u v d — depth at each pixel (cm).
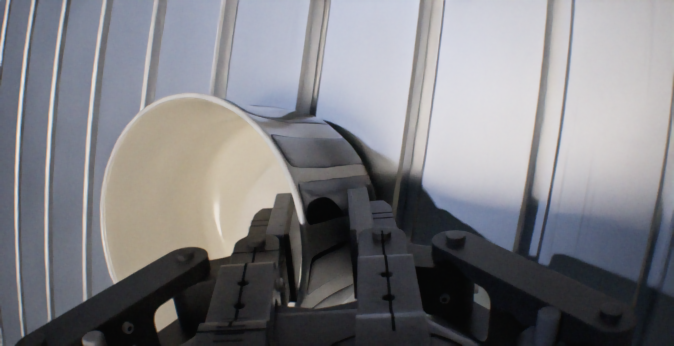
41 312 36.3
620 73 16.8
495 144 19.3
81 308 10.8
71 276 33.4
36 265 35.9
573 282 10.4
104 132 30.2
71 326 10.1
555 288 10.3
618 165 17.1
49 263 35.3
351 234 14.4
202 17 25.8
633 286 17.0
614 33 16.7
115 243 20.5
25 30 35.1
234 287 10.5
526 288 10.5
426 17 20.9
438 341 9.3
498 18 18.8
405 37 20.7
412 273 10.6
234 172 24.4
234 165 24.4
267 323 9.0
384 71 21.3
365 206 15.9
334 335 9.7
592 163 17.6
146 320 11.3
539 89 18.4
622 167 17.0
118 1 29.1
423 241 21.0
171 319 20.4
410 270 10.7
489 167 19.5
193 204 24.2
